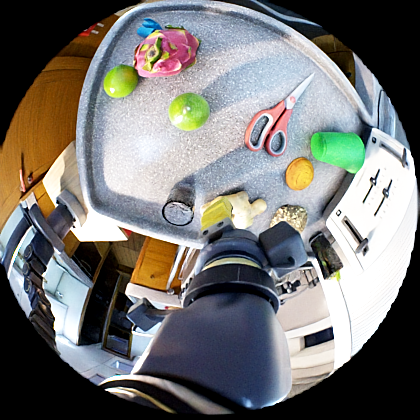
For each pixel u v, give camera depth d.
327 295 0.248
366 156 0.119
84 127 0.137
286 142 0.175
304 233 0.323
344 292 0.189
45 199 0.457
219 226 0.087
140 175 0.226
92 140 0.174
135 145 0.193
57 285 0.774
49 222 0.201
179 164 0.216
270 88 0.133
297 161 0.196
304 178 0.202
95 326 0.960
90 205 0.234
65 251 0.730
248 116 0.166
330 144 0.130
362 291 0.116
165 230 0.282
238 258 0.062
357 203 0.151
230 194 0.249
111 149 0.192
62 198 0.259
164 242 1.243
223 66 0.118
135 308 0.076
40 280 0.094
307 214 0.279
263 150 0.197
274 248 0.058
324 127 0.153
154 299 0.770
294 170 0.200
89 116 0.134
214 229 0.088
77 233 0.434
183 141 0.193
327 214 0.239
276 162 0.208
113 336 2.126
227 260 0.061
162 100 0.152
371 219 0.107
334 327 0.130
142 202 0.263
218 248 0.071
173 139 0.190
